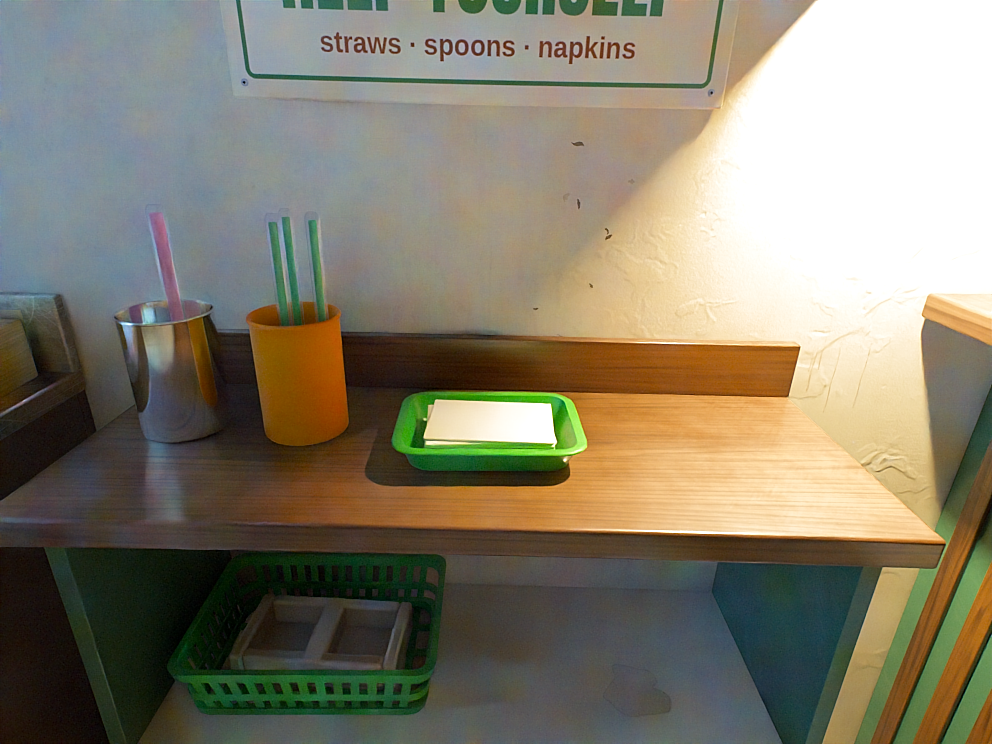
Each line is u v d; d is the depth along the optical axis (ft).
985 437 2.460
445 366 2.377
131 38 1.993
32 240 2.264
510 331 2.383
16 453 2.152
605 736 2.179
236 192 2.183
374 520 1.595
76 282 2.326
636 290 2.310
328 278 2.306
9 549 2.135
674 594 2.855
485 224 2.216
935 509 2.695
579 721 2.231
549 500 1.698
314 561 2.678
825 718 1.976
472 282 2.305
